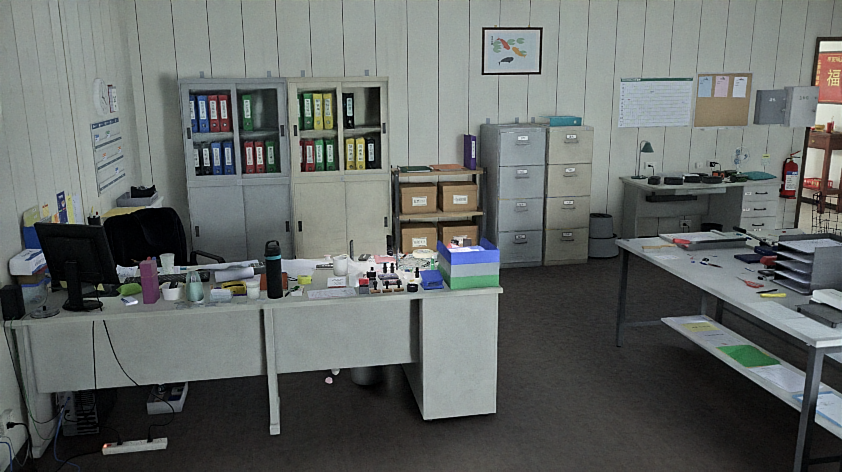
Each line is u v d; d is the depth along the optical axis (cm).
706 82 712.6
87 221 460.8
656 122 713.9
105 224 425.6
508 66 672.8
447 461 331.7
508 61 671.7
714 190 665.1
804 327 296.8
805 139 748.4
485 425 365.0
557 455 335.8
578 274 632.7
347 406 387.5
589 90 693.7
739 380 414.2
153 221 443.1
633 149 716.5
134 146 612.8
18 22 358.3
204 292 353.8
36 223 326.1
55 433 358.7
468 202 660.1
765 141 741.2
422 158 679.2
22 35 362.9
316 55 639.6
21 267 327.8
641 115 709.3
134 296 348.7
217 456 338.4
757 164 745.8
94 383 341.1
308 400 395.2
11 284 332.4
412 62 656.5
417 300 361.3
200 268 388.6
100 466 330.9
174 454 340.6
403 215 646.2
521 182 637.5
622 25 684.5
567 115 695.5
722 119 725.2
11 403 325.4
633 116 708.0
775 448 339.8
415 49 654.2
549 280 615.6
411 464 329.6
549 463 329.1
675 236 448.7
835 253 335.5
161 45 614.3
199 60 622.7
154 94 622.5
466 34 659.5
